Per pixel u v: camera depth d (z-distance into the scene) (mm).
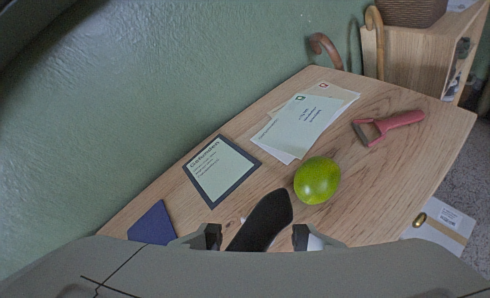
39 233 323
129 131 354
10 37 129
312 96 375
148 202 390
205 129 449
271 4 349
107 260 64
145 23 262
